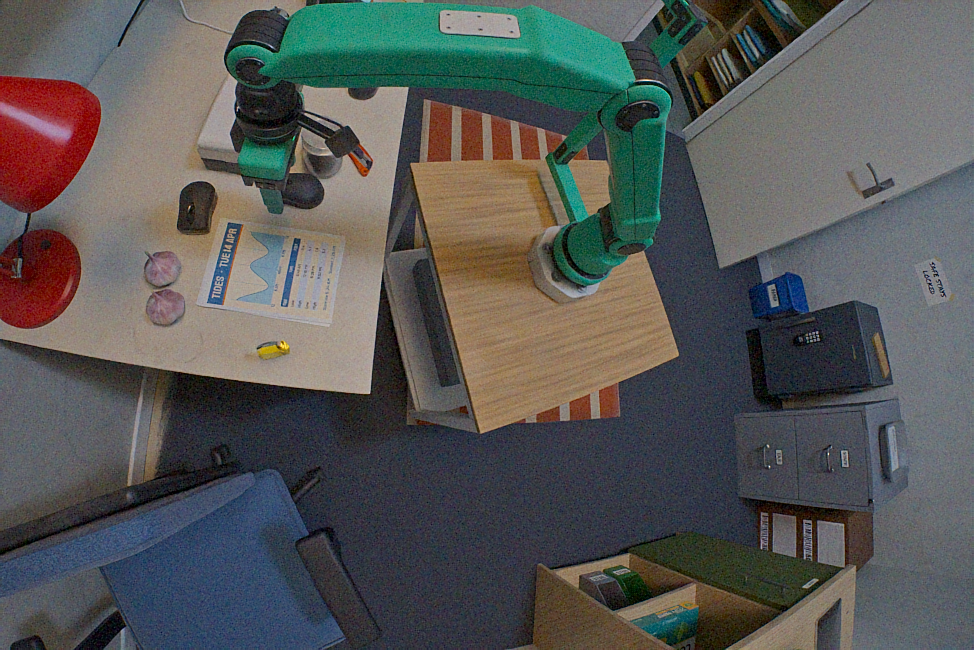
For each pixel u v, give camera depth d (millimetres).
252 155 339
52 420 556
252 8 713
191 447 1008
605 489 1404
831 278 1766
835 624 634
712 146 2144
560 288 747
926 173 982
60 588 504
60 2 403
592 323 802
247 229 567
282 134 336
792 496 1339
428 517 1174
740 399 1821
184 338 492
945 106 879
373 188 666
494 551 1198
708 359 1817
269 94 289
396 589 1060
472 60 261
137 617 506
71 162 233
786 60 1628
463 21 259
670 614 847
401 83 282
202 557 593
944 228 1165
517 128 1854
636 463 1487
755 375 1884
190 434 1020
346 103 706
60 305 424
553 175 804
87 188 495
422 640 1020
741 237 1925
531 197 855
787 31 1847
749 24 2040
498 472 1298
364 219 642
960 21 756
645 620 833
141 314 478
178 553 580
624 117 312
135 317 474
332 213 627
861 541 1175
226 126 527
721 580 891
